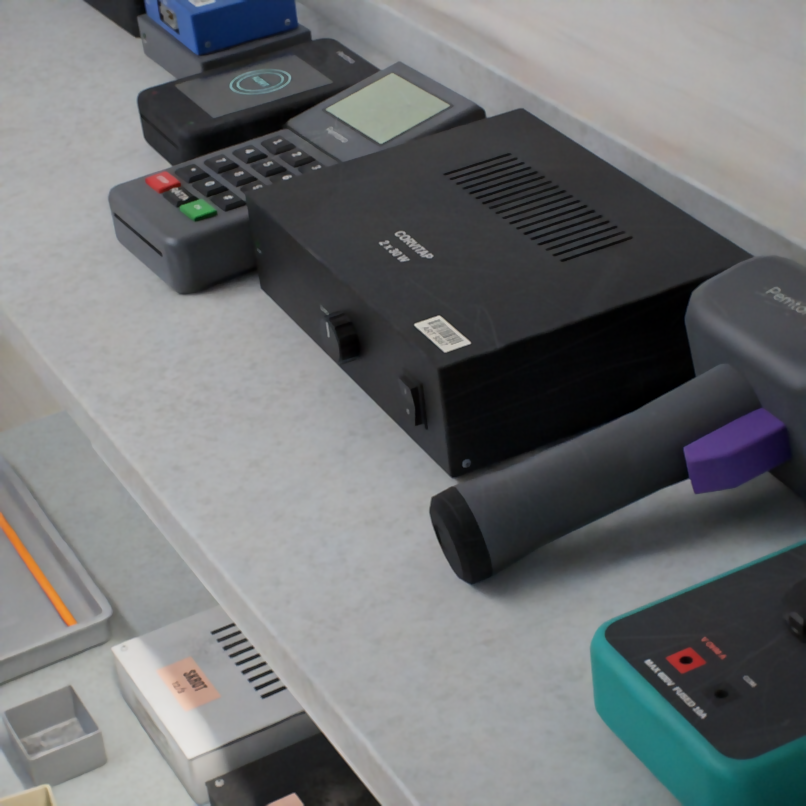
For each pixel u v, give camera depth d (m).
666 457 0.717
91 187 1.047
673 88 0.973
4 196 1.050
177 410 0.846
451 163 0.900
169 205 0.948
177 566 1.789
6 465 1.909
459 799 0.626
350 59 1.078
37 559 1.816
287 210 0.878
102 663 1.683
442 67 1.095
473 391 0.760
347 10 1.184
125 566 1.798
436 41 1.091
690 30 0.943
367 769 0.660
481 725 0.655
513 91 1.030
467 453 0.772
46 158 1.086
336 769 1.465
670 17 0.954
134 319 0.919
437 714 0.662
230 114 1.032
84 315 0.927
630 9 0.984
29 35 1.251
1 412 2.858
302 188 0.895
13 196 1.049
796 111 0.889
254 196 0.894
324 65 1.075
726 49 0.921
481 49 1.141
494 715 0.658
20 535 1.852
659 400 0.726
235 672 1.574
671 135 0.989
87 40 1.232
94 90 1.162
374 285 0.810
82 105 1.144
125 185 0.972
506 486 0.707
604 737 0.643
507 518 0.704
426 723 0.659
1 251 0.995
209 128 1.021
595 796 0.621
